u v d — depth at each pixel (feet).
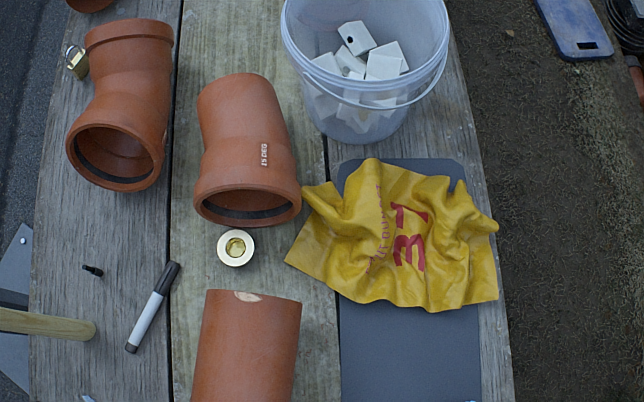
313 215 2.054
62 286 1.988
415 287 1.893
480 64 5.254
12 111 5.160
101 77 1.906
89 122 1.691
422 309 1.946
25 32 5.526
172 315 1.953
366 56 2.111
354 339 1.914
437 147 2.164
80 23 2.417
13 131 5.076
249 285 1.990
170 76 2.291
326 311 1.956
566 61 5.286
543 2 5.412
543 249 4.621
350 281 1.866
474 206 1.880
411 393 1.847
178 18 2.403
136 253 2.032
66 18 5.559
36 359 1.888
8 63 5.383
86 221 2.076
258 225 2.026
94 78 1.934
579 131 5.004
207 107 1.873
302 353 1.907
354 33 1.971
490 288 1.889
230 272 2.006
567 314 4.422
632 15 5.435
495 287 1.881
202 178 1.735
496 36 5.378
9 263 4.561
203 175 1.734
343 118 1.926
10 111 5.161
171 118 2.239
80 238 2.052
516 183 4.827
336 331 1.932
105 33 1.830
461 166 2.128
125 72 1.887
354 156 2.153
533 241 4.647
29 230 4.668
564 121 5.041
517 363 4.297
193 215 2.080
